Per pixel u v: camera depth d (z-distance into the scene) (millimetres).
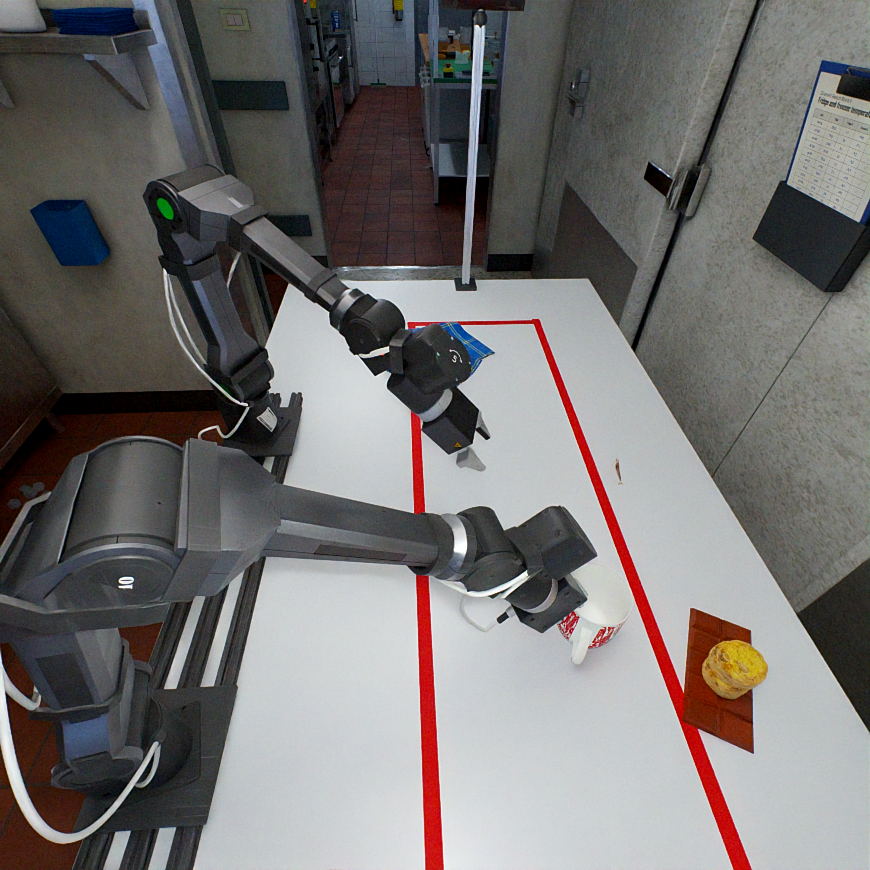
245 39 2218
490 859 464
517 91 2431
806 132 873
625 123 1553
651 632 629
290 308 1222
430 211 3905
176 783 478
